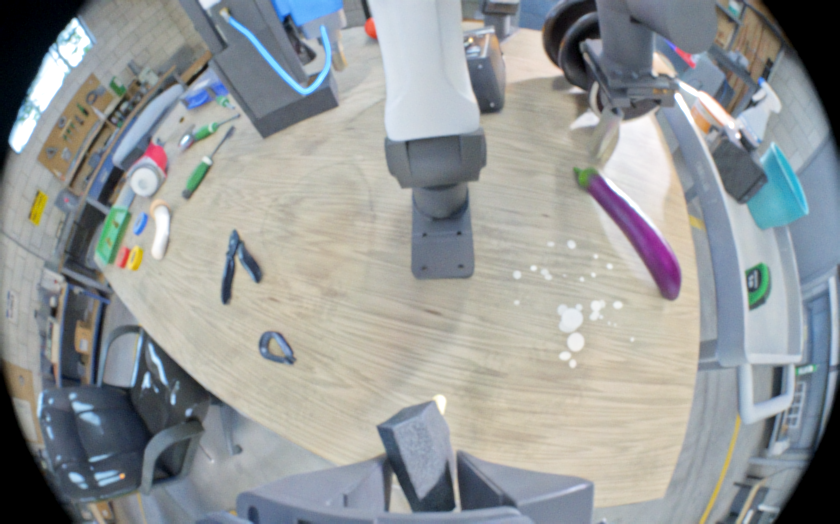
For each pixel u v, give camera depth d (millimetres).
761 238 241
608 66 153
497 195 319
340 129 399
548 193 312
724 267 235
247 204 374
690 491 530
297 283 313
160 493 559
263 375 278
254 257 336
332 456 239
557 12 257
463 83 133
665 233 273
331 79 397
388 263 306
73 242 1064
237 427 989
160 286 354
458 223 301
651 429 197
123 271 402
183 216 402
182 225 394
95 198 1088
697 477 552
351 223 331
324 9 241
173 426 462
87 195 974
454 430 238
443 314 280
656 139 328
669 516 510
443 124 158
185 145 517
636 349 235
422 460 84
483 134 190
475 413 242
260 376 278
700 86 578
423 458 84
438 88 133
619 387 225
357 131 391
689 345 219
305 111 407
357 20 1813
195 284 339
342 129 398
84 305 1283
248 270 315
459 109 148
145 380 597
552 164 327
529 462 215
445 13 91
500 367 254
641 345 235
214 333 305
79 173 948
